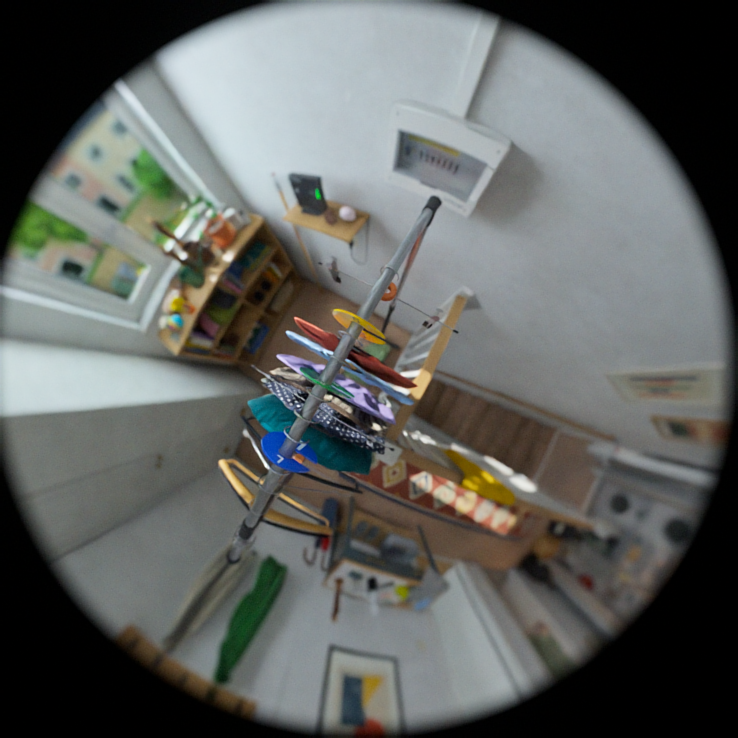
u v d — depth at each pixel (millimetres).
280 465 241
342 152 429
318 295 1845
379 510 1639
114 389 447
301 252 1334
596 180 149
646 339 289
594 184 158
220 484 1242
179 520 728
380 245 853
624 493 1107
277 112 309
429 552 1211
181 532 669
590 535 1286
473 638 645
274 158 518
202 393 951
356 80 193
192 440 956
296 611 595
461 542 1575
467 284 779
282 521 358
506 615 737
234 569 620
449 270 765
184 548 595
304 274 1790
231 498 1187
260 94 242
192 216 572
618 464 1228
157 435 659
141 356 764
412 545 1308
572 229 282
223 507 1059
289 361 456
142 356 772
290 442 270
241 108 289
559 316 561
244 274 1167
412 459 777
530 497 967
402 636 579
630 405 541
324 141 402
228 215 779
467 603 1002
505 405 2188
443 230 579
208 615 329
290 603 632
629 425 644
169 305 756
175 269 761
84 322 391
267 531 1094
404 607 804
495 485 770
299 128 365
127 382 537
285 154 489
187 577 461
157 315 795
